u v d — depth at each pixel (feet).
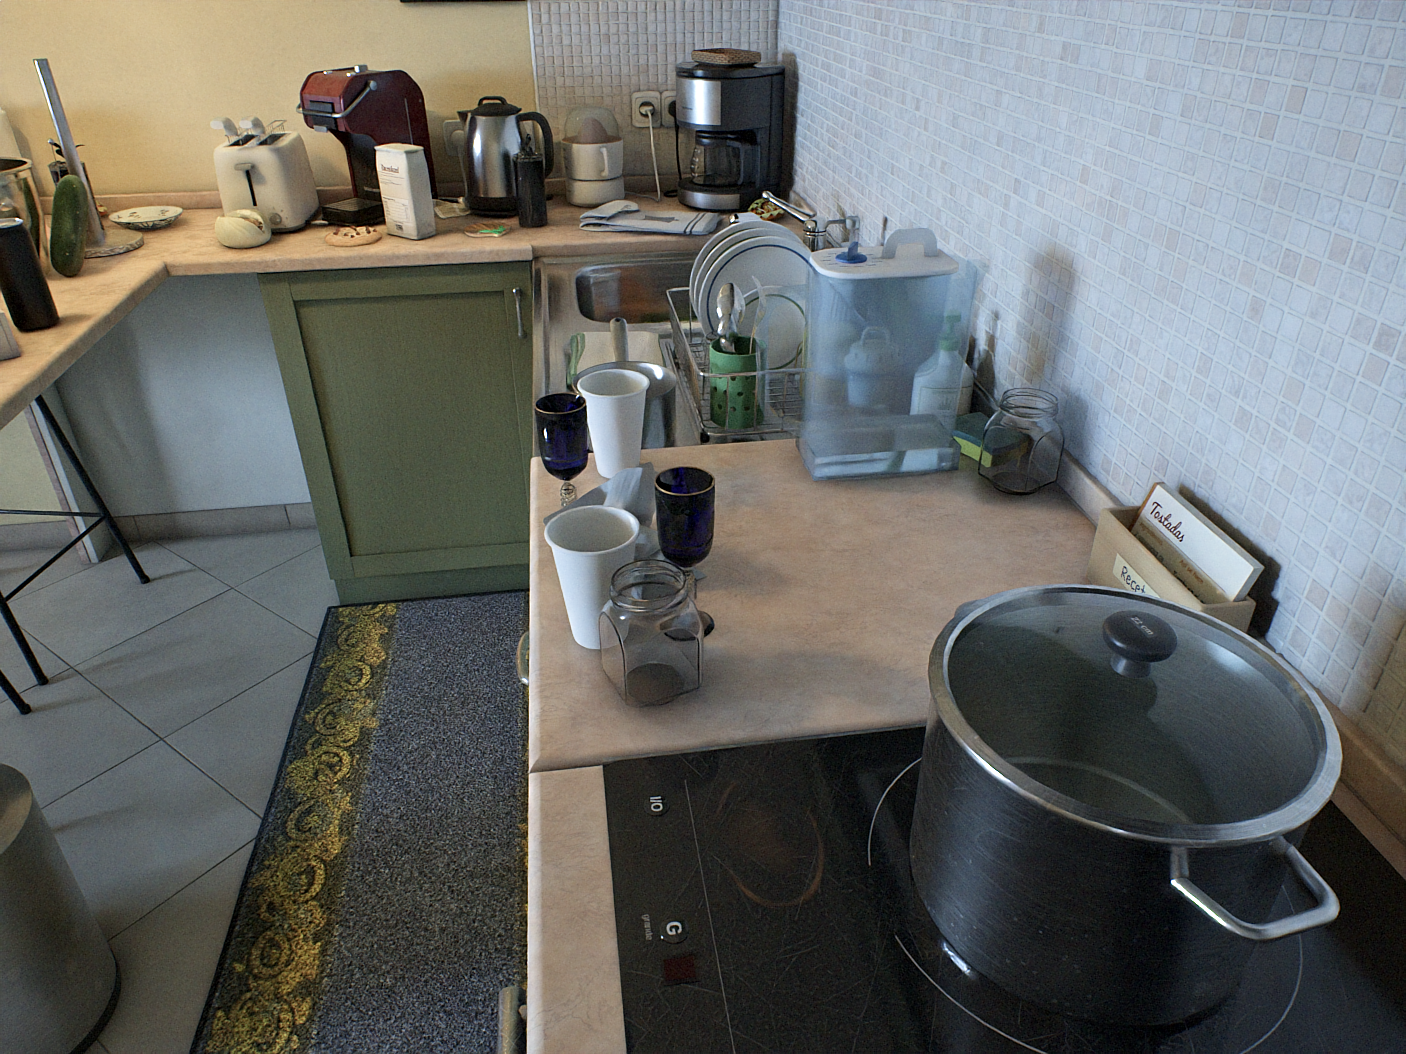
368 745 6.701
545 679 2.752
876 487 3.709
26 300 5.165
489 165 7.170
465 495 7.690
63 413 8.334
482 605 8.086
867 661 2.814
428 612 8.009
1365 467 2.303
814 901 2.091
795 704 2.657
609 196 7.592
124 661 7.531
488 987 5.144
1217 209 2.748
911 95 4.984
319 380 7.054
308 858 5.872
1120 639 1.763
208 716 6.991
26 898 4.424
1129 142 3.136
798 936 2.018
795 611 3.025
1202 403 2.884
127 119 7.339
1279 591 2.625
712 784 2.383
